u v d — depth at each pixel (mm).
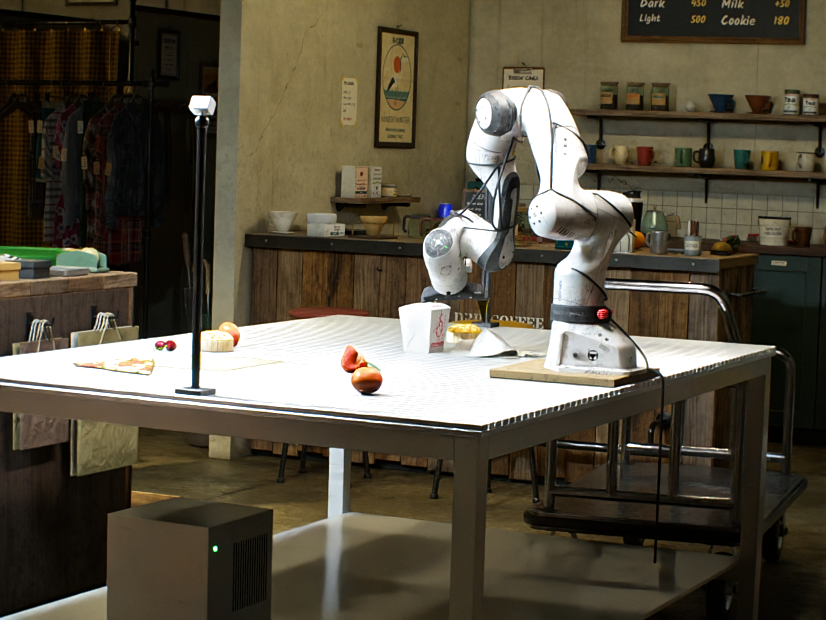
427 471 8136
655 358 4913
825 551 6720
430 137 9909
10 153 12599
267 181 8472
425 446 3694
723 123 9726
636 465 6586
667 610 5789
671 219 9856
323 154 8910
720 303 5440
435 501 7494
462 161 10274
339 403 3871
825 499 7764
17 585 5238
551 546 5475
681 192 9827
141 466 8066
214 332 4751
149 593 4335
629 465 6582
